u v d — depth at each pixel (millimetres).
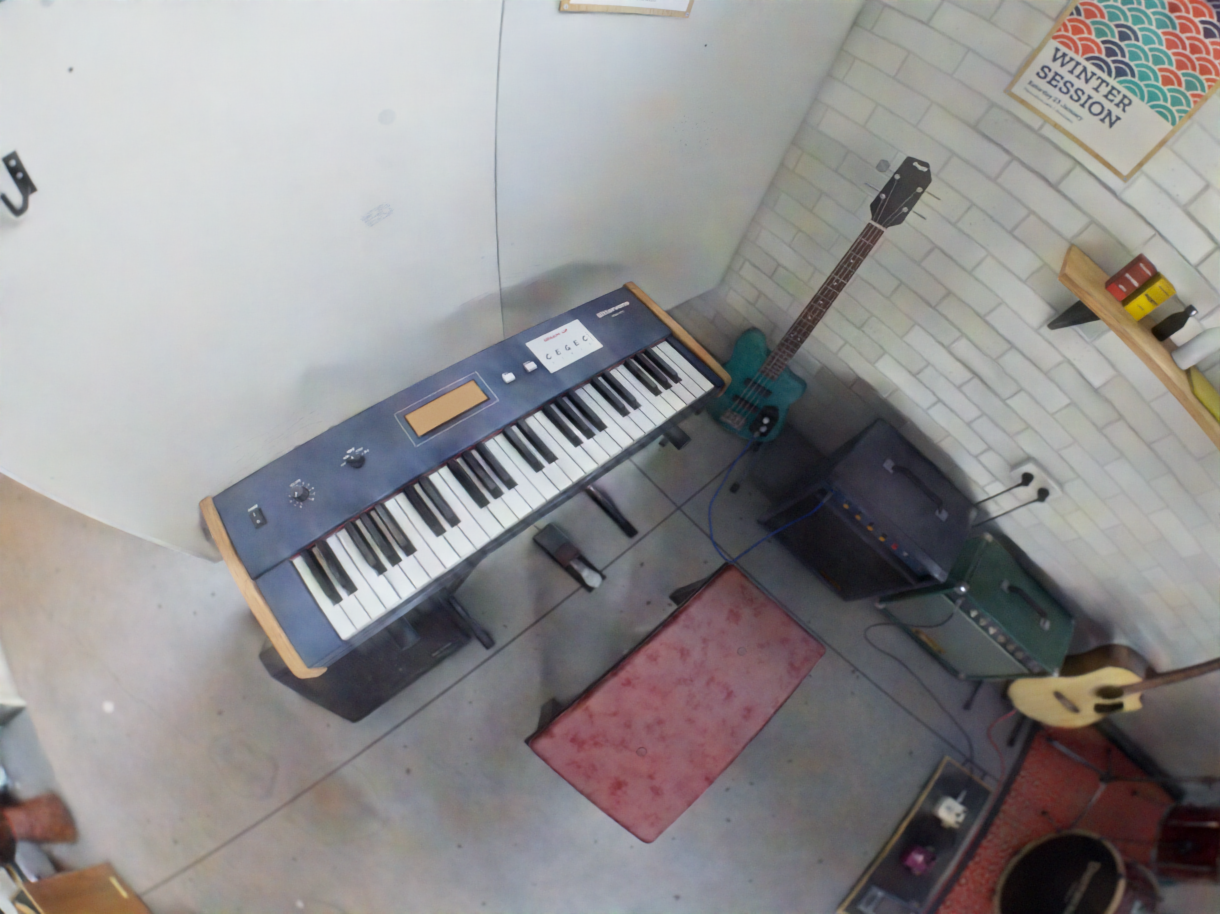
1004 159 837
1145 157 640
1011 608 1128
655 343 812
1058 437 1088
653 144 802
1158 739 1255
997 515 1360
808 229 1277
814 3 720
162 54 177
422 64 393
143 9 134
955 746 1224
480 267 741
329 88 336
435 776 800
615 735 661
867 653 1359
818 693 1238
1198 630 980
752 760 1066
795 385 1352
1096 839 825
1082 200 775
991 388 1160
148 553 764
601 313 798
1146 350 652
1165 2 449
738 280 1572
